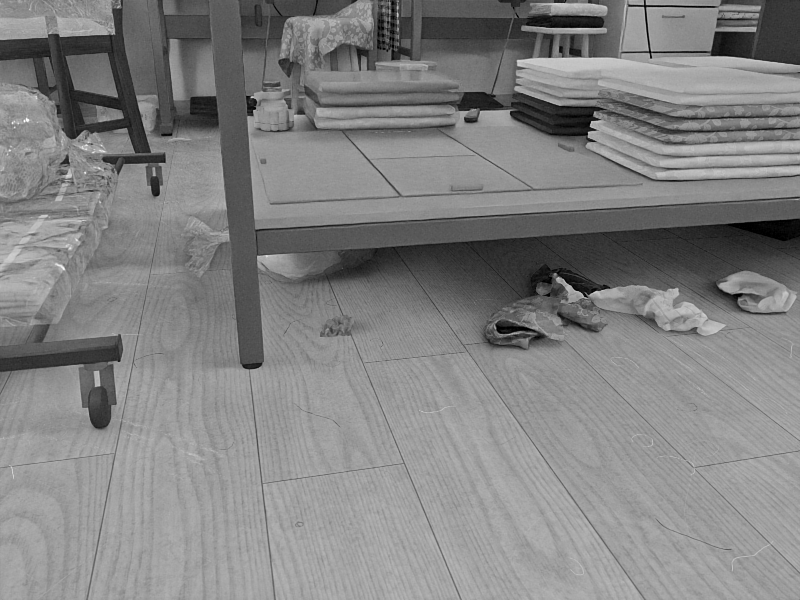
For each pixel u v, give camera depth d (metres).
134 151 2.680
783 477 0.935
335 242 1.121
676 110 1.276
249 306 1.124
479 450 0.978
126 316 1.352
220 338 1.274
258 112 1.729
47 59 3.220
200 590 0.744
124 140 2.864
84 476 0.912
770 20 3.010
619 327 1.344
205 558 0.785
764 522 0.854
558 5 3.018
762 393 1.131
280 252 1.105
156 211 1.978
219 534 0.820
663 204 1.250
